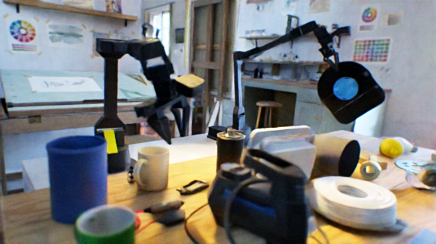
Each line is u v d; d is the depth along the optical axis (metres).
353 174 0.890
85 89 1.967
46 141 2.337
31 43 2.145
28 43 2.134
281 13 4.131
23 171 1.015
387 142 1.078
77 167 0.520
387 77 3.099
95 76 2.256
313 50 3.775
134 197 0.666
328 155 0.815
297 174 0.458
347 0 3.371
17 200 0.622
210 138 1.482
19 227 0.530
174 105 0.673
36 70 2.101
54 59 2.258
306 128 0.787
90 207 0.548
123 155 0.966
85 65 2.407
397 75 3.022
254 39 4.524
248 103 3.983
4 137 2.157
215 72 2.470
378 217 0.560
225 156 0.779
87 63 2.414
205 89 2.524
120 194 0.676
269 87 3.534
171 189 0.718
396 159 1.069
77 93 1.881
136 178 0.657
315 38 3.738
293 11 3.968
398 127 3.054
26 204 0.608
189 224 0.567
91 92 1.946
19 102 1.597
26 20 2.100
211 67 2.391
